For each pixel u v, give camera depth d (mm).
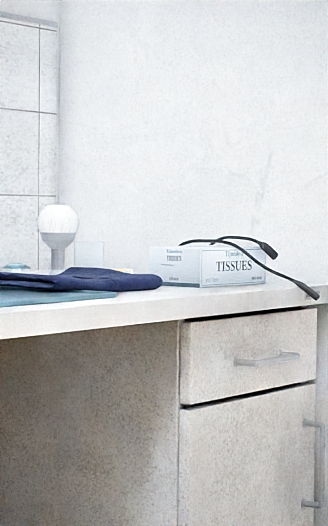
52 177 2494
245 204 2309
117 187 2453
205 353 1938
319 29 2224
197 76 2354
